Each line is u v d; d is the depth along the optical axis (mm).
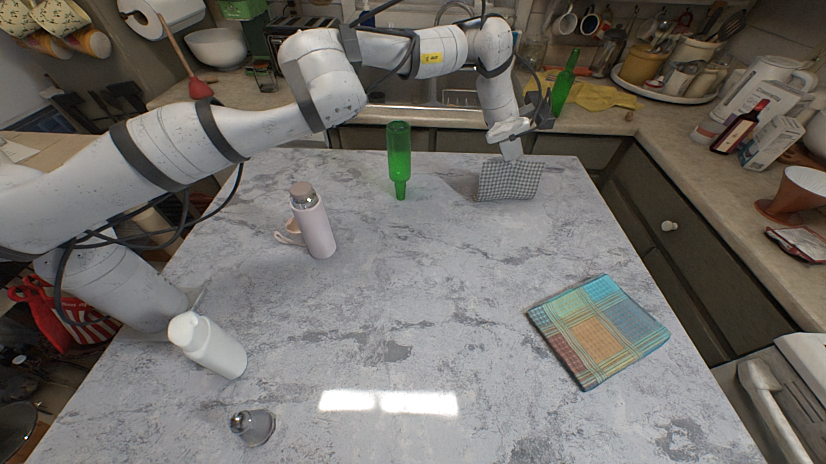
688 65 1129
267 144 387
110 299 450
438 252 704
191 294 595
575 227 774
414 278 652
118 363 516
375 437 455
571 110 1142
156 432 451
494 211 806
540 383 514
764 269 658
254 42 1273
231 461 430
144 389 490
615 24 1354
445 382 511
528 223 778
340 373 516
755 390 568
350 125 1131
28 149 881
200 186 1434
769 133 850
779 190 728
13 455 785
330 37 371
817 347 524
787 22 1160
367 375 515
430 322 584
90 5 885
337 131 1157
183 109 339
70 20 832
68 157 861
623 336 564
